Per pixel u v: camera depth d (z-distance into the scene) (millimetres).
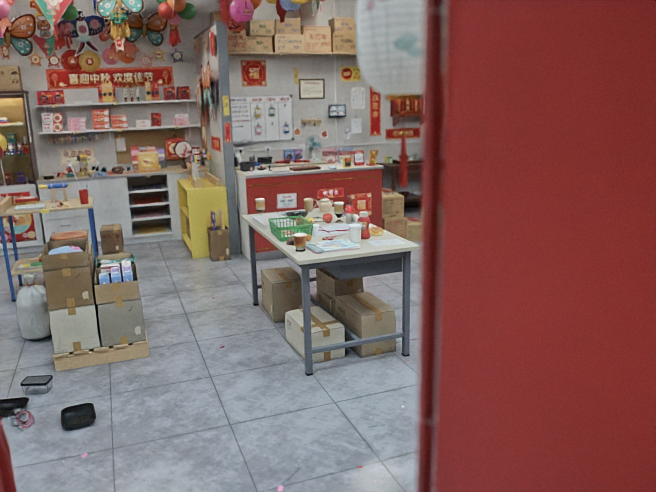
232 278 5597
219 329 4357
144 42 7102
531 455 793
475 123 833
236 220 6400
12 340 4214
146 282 5533
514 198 770
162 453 2818
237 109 7688
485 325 866
